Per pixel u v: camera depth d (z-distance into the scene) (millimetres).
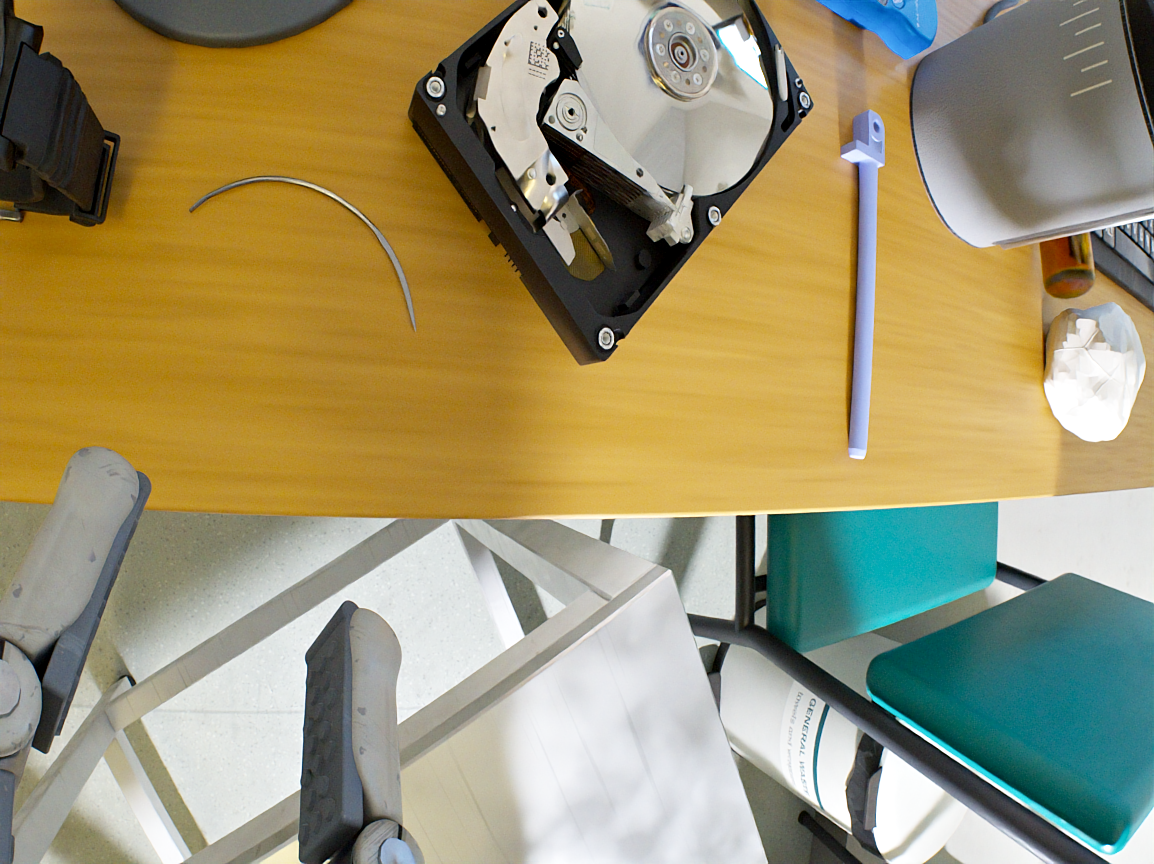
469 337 227
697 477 262
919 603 691
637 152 227
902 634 1088
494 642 991
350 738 90
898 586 674
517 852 307
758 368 274
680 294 259
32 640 59
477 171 203
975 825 883
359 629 104
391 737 97
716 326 266
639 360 252
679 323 259
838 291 293
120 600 785
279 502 203
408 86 218
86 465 79
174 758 807
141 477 88
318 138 207
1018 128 255
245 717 849
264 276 201
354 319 212
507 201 207
